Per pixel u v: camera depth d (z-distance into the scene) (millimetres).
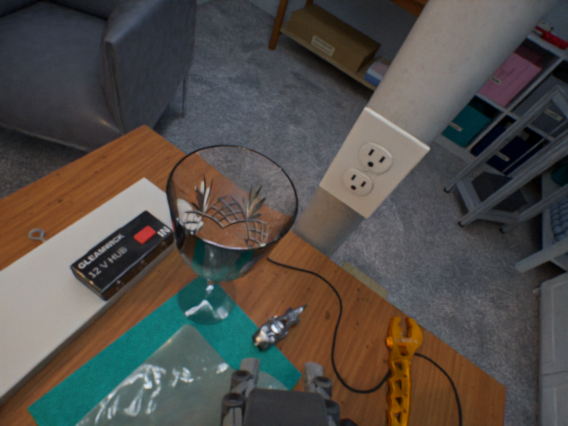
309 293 379
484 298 1615
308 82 2313
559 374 1292
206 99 1854
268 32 2575
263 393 128
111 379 272
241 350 317
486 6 239
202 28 2299
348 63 2242
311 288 384
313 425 111
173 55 1179
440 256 1693
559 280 1604
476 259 1765
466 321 1496
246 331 329
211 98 1873
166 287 333
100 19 1200
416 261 1620
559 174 2121
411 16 2259
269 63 2301
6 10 1054
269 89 2110
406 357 359
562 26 1895
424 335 394
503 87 1952
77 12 1179
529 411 1325
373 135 296
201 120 1739
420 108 309
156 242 314
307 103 2151
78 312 280
